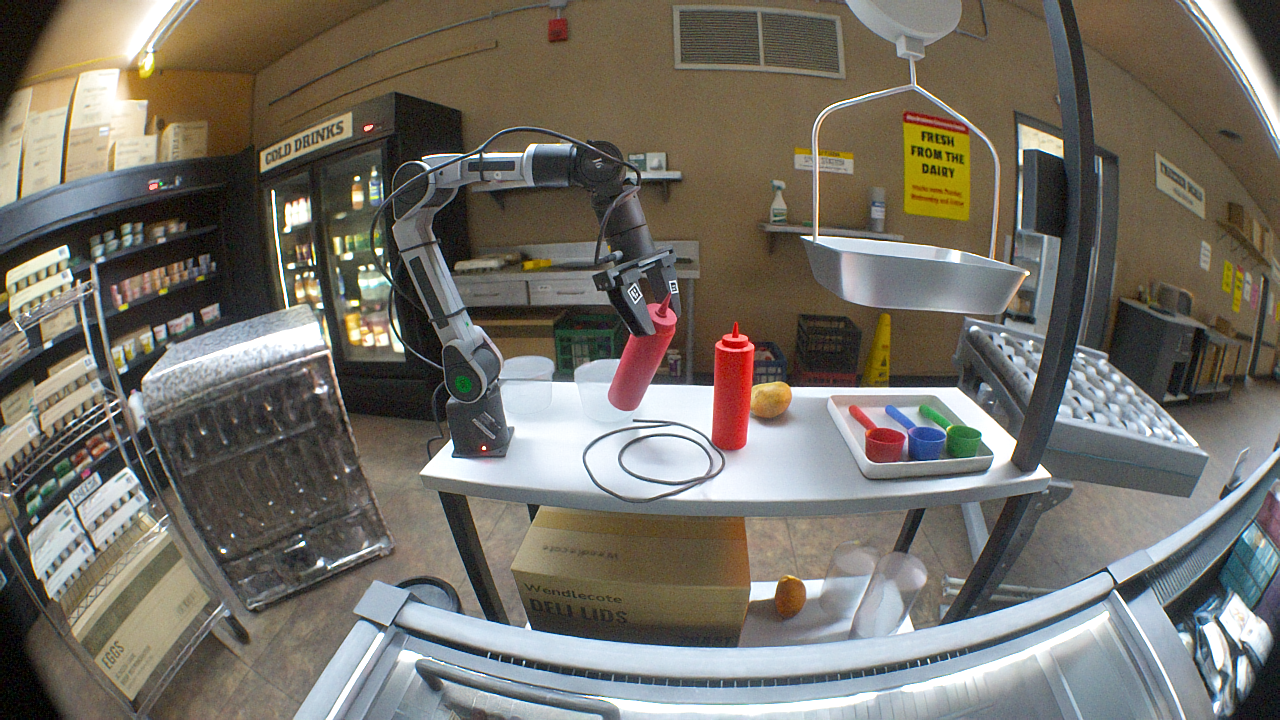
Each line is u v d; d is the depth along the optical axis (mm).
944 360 2733
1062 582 992
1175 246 1872
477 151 483
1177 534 229
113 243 1090
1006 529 519
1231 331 1458
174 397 739
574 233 2739
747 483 552
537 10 2202
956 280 481
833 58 2129
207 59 1608
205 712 473
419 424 2498
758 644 828
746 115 2356
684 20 2161
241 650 789
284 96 2457
